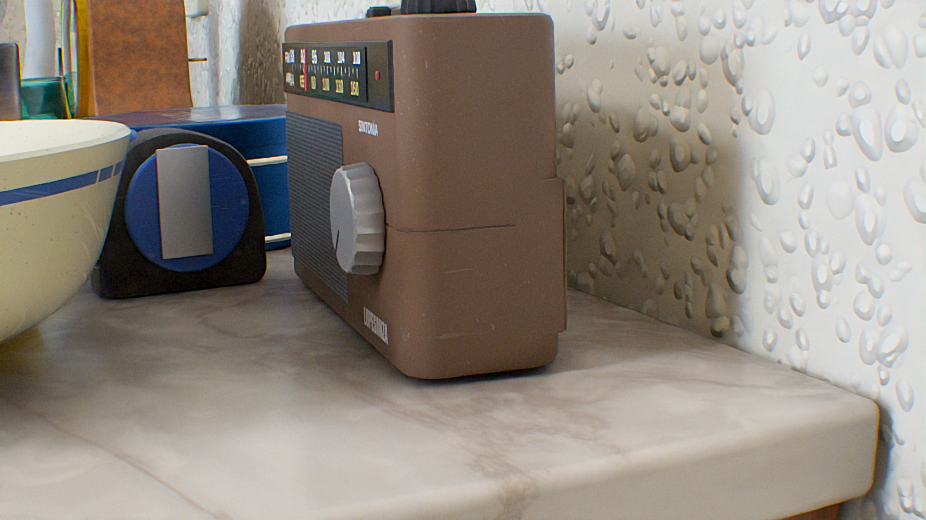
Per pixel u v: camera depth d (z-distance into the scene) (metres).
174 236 0.479
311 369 0.372
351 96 0.378
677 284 0.422
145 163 0.471
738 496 0.302
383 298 0.366
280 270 0.531
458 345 0.348
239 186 0.490
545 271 0.353
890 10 0.306
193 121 0.566
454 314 0.346
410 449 0.298
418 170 0.337
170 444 0.304
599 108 0.460
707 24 0.388
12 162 0.300
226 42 1.028
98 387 0.356
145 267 0.480
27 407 0.335
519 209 0.347
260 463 0.290
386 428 0.315
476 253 0.345
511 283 0.350
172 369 0.375
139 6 0.800
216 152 0.483
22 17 2.438
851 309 0.336
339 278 0.421
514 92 0.340
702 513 0.298
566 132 0.486
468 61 0.334
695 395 0.333
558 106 0.490
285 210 0.582
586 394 0.339
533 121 0.343
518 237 0.348
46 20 1.290
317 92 0.426
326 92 0.412
